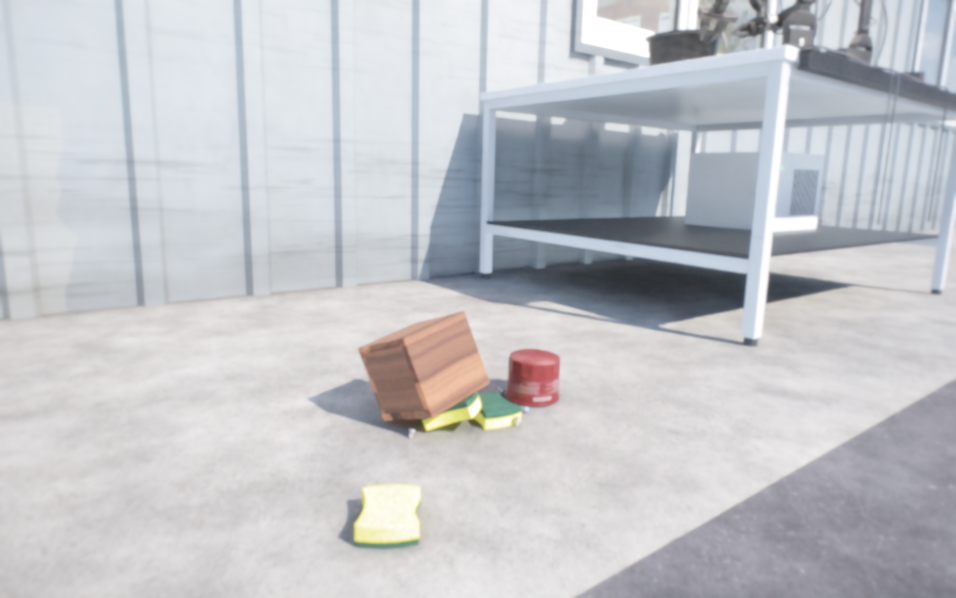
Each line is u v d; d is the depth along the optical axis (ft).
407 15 7.007
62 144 5.213
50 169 5.188
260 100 6.068
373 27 6.776
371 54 6.810
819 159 7.676
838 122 8.293
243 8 5.843
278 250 6.503
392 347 3.003
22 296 5.130
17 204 5.016
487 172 7.577
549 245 8.975
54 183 5.220
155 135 5.588
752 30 7.302
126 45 5.310
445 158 7.625
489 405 3.278
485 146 7.560
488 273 7.834
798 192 7.479
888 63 15.314
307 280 6.754
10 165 4.950
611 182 9.602
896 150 16.300
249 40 5.920
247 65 5.944
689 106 7.547
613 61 9.211
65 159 5.242
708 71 5.016
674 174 10.426
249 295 6.340
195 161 5.872
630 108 7.936
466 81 7.642
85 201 5.376
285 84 6.283
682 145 10.588
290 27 6.226
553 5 8.204
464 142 7.764
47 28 5.032
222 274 6.187
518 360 3.512
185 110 5.752
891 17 15.009
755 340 4.916
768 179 4.682
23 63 4.972
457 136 7.685
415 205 7.400
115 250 5.575
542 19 8.194
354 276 7.001
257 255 6.285
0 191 4.936
